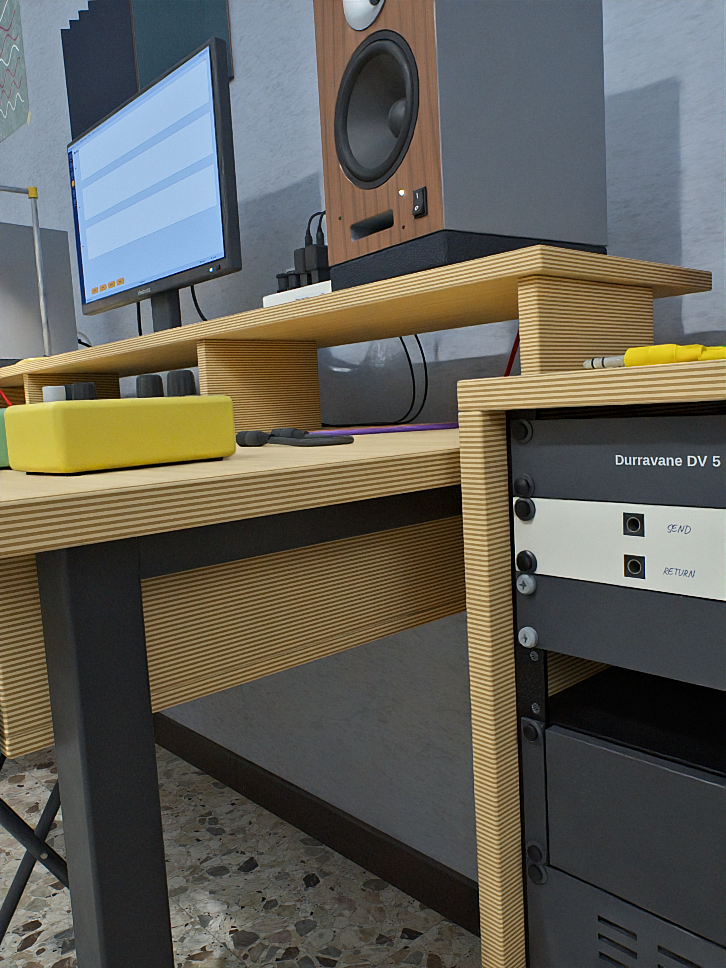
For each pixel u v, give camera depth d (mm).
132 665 405
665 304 831
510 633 472
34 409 422
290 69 1241
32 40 1968
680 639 391
